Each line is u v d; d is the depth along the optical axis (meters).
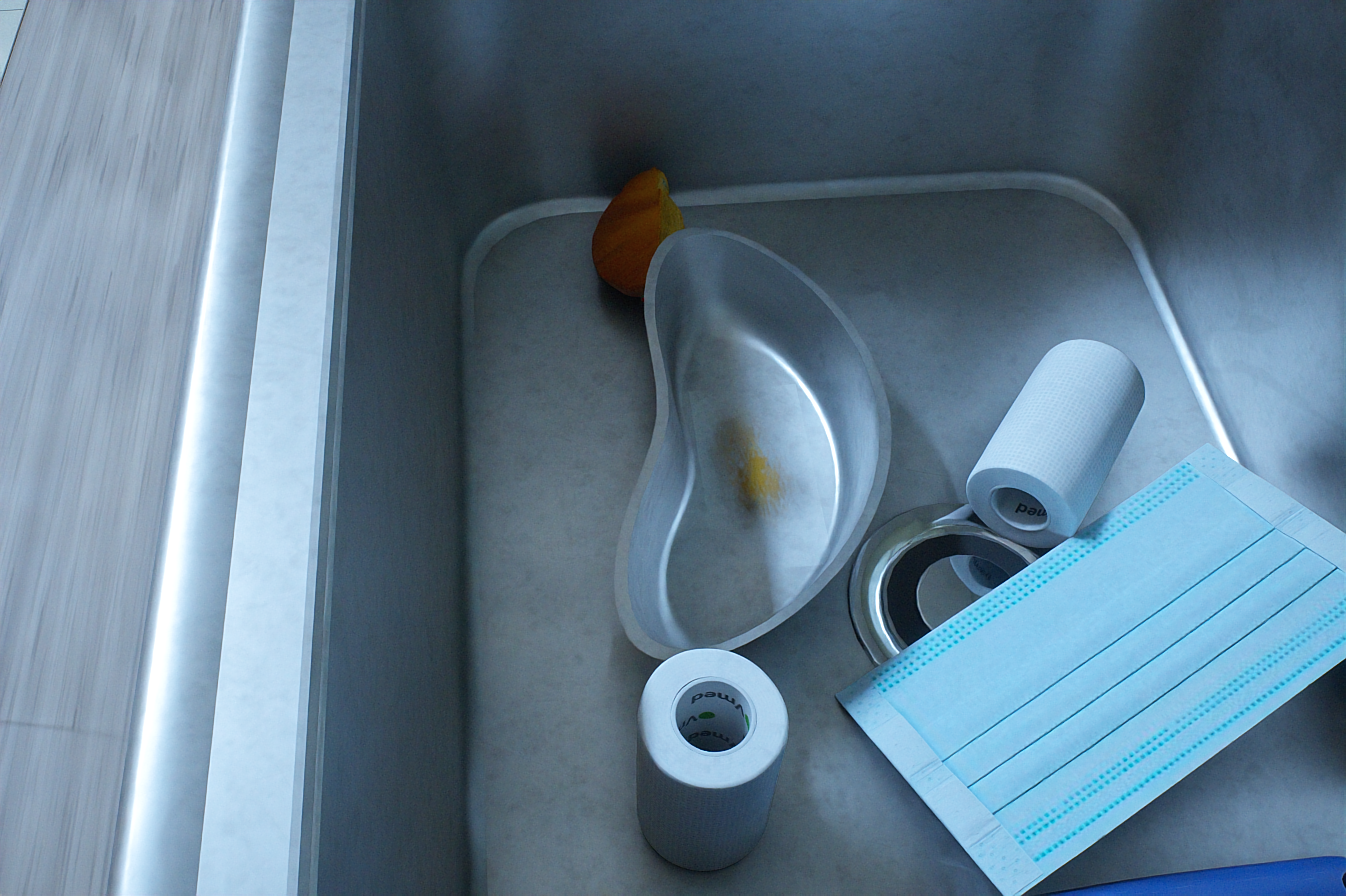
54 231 0.343
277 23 0.393
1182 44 0.535
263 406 0.306
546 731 0.441
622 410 0.525
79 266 0.335
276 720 0.259
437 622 0.410
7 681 0.265
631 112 0.561
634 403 0.527
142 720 0.257
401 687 0.342
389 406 0.371
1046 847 0.390
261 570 0.279
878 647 0.462
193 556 0.279
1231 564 0.439
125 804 0.247
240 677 0.264
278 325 0.321
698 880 0.412
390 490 0.358
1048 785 0.404
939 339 0.552
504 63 0.533
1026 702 0.425
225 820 0.246
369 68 0.400
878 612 0.470
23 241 0.340
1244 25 0.501
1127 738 0.407
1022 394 0.495
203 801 0.248
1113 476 0.511
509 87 0.542
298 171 0.355
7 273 0.333
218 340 0.316
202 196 0.352
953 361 0.545
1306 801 0.432
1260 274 0.497
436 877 0.359
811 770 0.435
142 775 0.249
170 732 0.255
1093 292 0.570
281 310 0.324
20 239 0.341
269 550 0.282
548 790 0.429
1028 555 0.487
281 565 0.280
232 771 0.252
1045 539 0.478
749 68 0.550
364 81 0.389
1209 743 0.398
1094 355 0.490
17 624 0.273
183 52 0.389
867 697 0.446
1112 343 0.553
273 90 0.374
